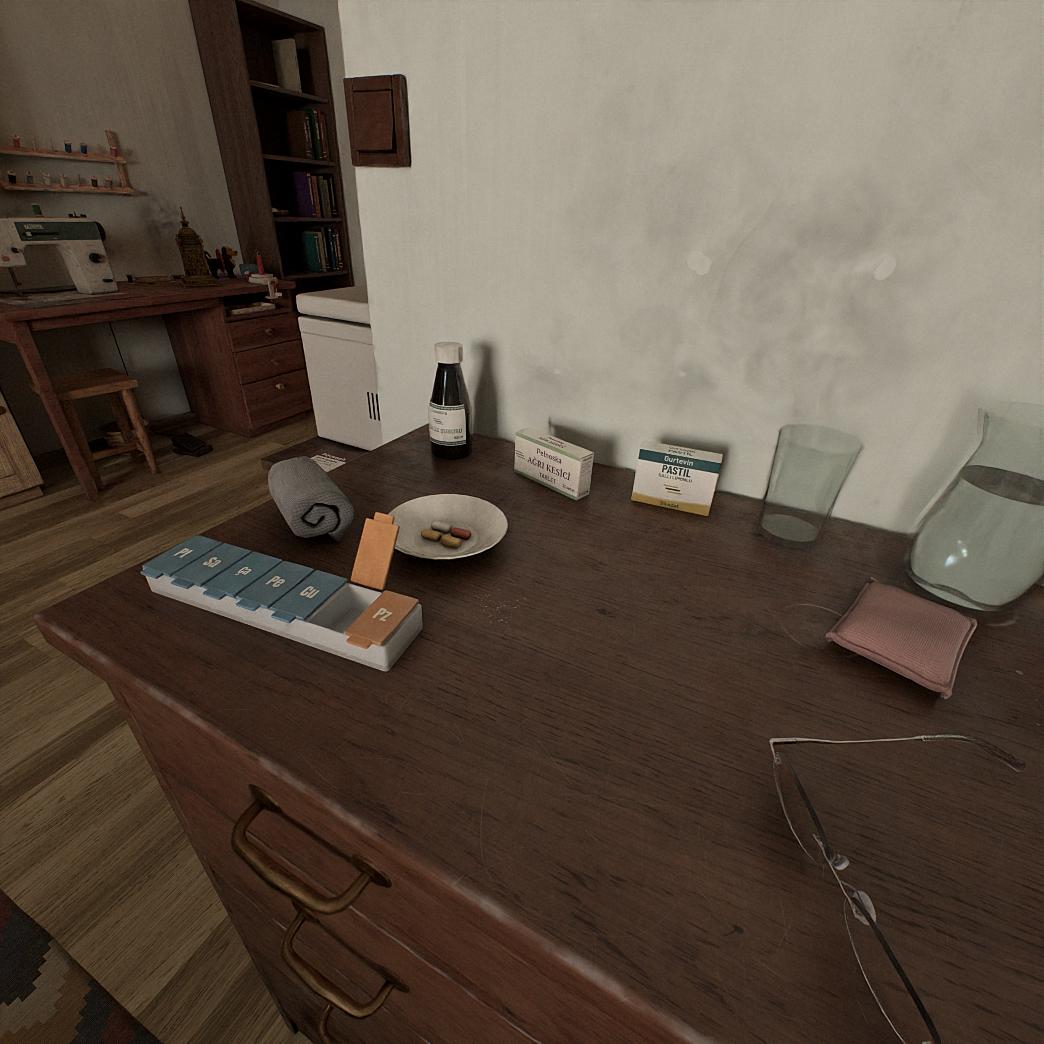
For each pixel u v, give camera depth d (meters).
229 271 2.735
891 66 0.396
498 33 0.506
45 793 1.140
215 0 2.400
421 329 0.698
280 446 2.775
